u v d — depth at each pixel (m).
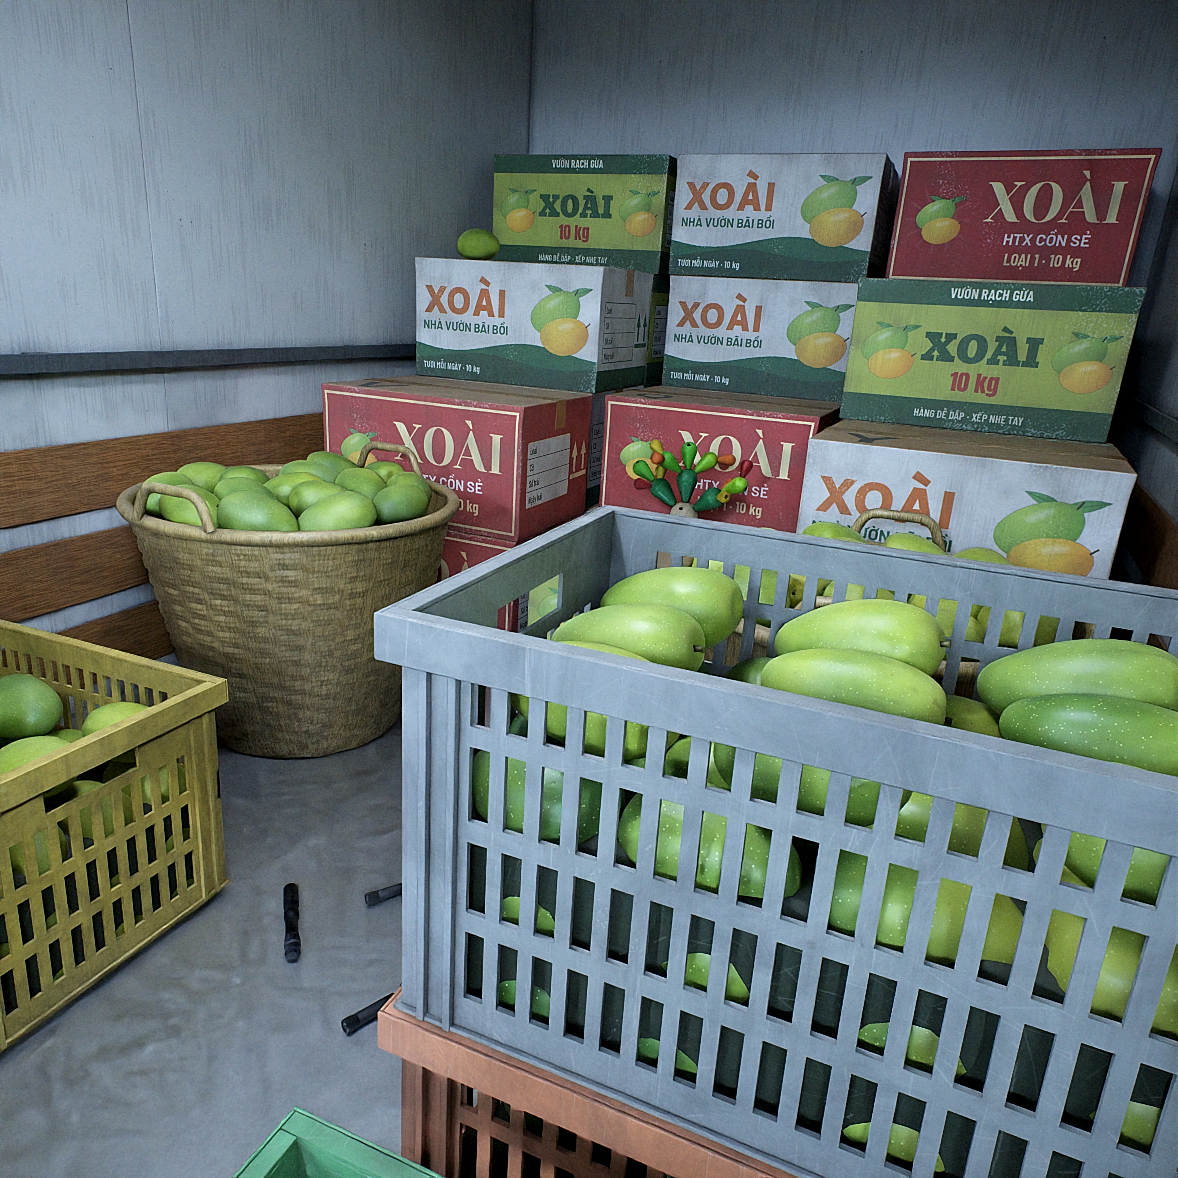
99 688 1.182
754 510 2.028
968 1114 0.470
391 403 1.905
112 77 1.505
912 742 0.418
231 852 1.270
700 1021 0.544
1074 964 0.429
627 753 0.549
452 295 2.189
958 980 0.452
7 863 0.894
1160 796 0.382
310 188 1.956
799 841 0.558
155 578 1.418
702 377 2.371
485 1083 0.590
